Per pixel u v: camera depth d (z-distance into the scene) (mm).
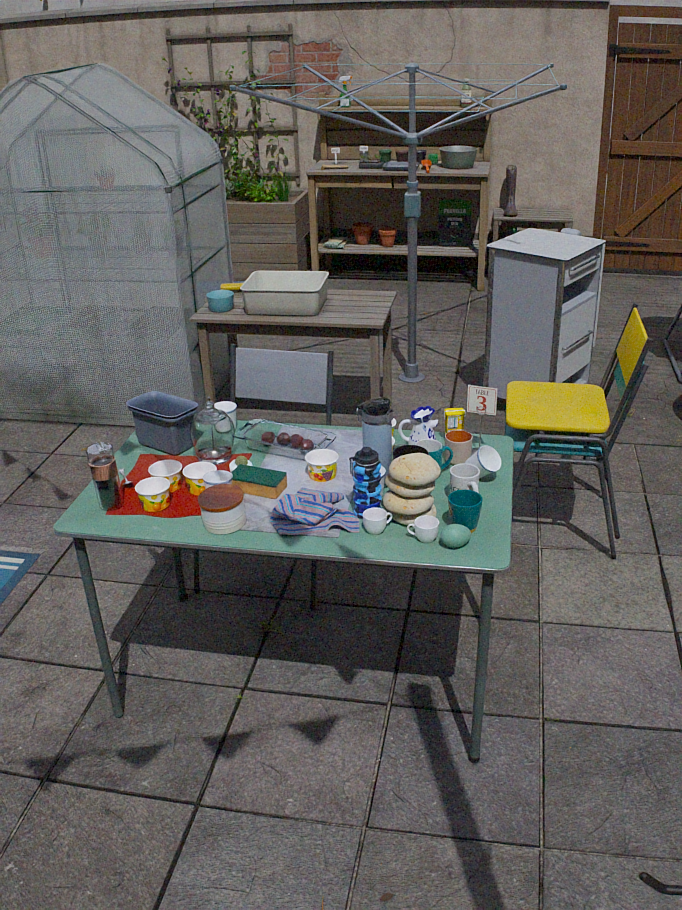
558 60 5891
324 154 6452
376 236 6763
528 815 2248
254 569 3291
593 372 4874
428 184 5962
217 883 2093
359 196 6633
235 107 6469
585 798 2287
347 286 6423
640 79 5855
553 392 3337
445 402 4570
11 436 4364
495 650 2842
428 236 6686
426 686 2704
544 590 3119
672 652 2792
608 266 6544
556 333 4025
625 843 2150
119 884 2091
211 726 2577
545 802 2283
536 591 3116
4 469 4054
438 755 2450
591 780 2342
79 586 3219
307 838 2210
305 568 3288
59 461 4109
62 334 4373
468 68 6032
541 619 2979
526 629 2930
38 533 3550
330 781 2379
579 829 2198
